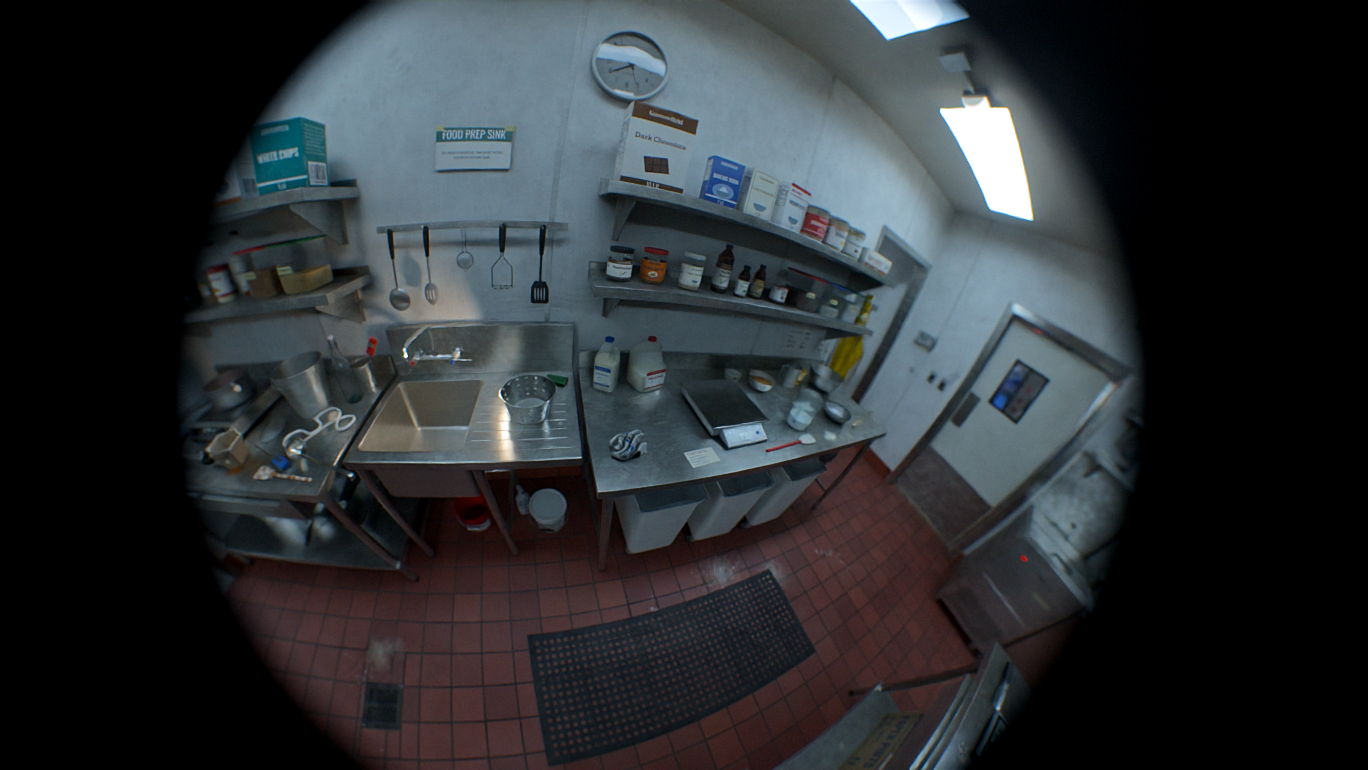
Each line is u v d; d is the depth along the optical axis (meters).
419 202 0.722
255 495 0.375
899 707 0.727
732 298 1.148
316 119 0.352
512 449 0.885
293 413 0.641
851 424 1.464
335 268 0.690
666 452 1.034
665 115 0.674
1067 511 0.773
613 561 1.445
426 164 0.652
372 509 0.927
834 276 1.558
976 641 0.872
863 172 1.145
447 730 0.517
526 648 0.934
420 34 0.353
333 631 0.596
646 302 1.323
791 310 1.262
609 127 0.801
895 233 1.472
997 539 1.125
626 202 0.898
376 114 0.459
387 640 0.703
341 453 0.627
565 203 0.942
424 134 0.584
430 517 1.318
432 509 1.364
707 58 0.685
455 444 1.158
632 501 1.169
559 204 0.937
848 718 0.628
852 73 0.702
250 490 0.361
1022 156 0.512
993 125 0.469
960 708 0.289
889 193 1.264
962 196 1.204
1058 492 0.859
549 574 1.289
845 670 0.965
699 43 0.639
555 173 0.855
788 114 0.891
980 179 0.892
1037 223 0.821
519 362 1.234
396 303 0.839
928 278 1.880
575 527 1.575
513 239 0.957
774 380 1.574
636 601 1.270
